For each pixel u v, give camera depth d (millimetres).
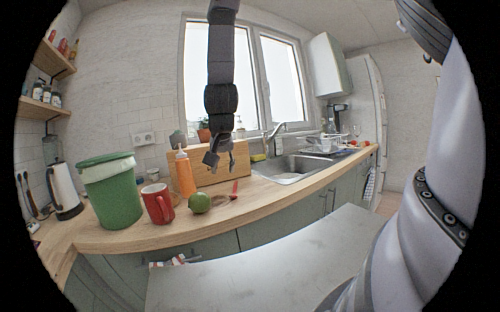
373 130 1097
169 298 126
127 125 641
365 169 936
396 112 1354
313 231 295
